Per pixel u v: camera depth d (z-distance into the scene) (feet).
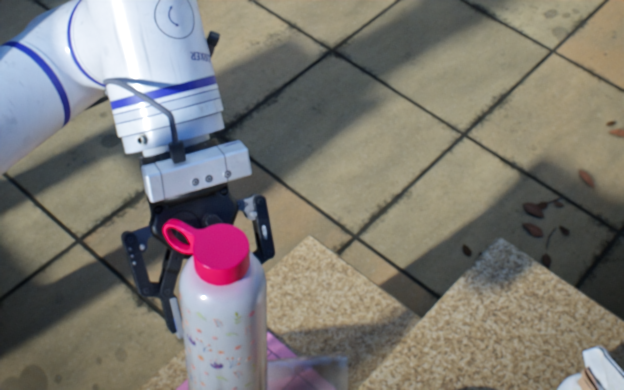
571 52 7.953
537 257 6.454
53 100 3.188
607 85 7.694
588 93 7.616
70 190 6.631
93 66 3.183
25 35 3.283
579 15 8.302
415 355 3.919
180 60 3.039
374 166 6.945
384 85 7.547
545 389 3.844
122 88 3.041
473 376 3.867
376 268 6.317
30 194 6.586
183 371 4.771
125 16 3.025
